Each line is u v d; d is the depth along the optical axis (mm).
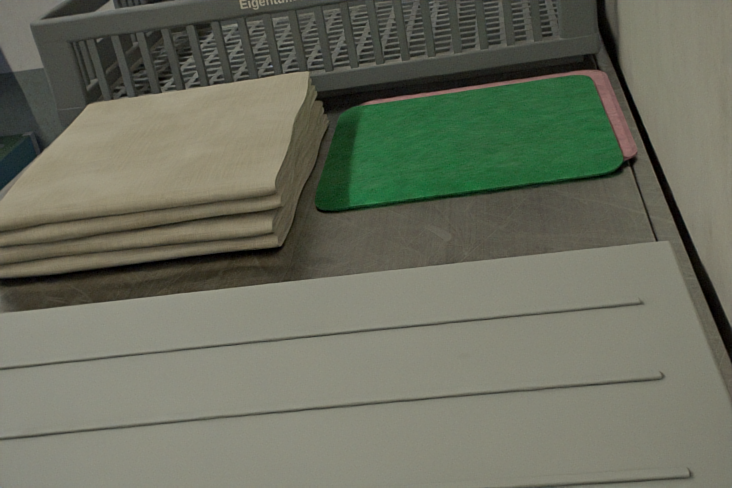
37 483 564
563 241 745
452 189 856
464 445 527
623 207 778
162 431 587
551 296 648
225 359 647
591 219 769
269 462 543
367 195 872
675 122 755
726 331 641
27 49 2734
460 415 551
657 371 553
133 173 860
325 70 1136
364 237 810
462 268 703
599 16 1317
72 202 819
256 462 545
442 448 528
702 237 691
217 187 803
